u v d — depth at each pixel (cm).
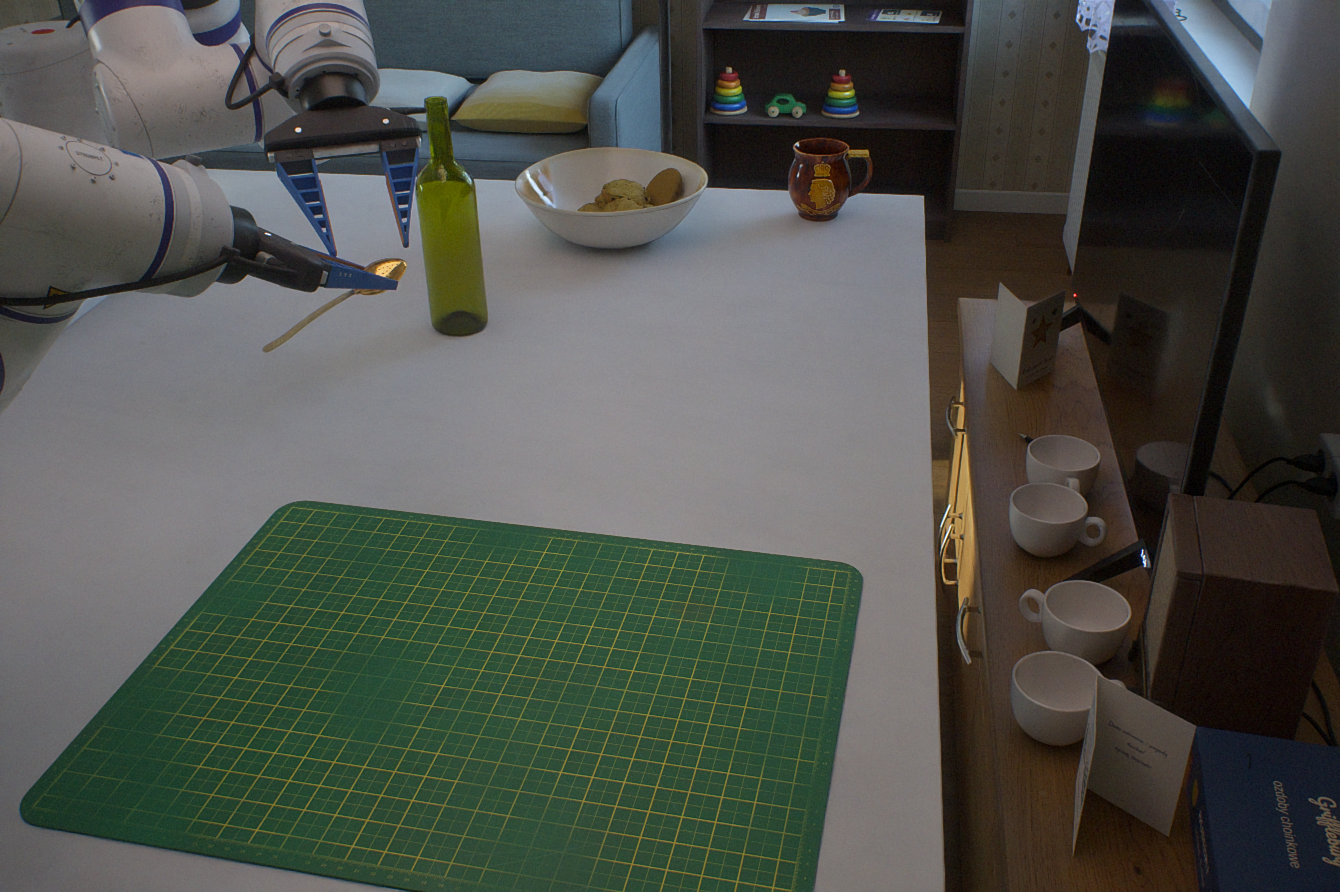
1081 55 401.9
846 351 163.2
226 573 123.9
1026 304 242.6
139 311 177.0
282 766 101.7
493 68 404.9
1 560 126.9
